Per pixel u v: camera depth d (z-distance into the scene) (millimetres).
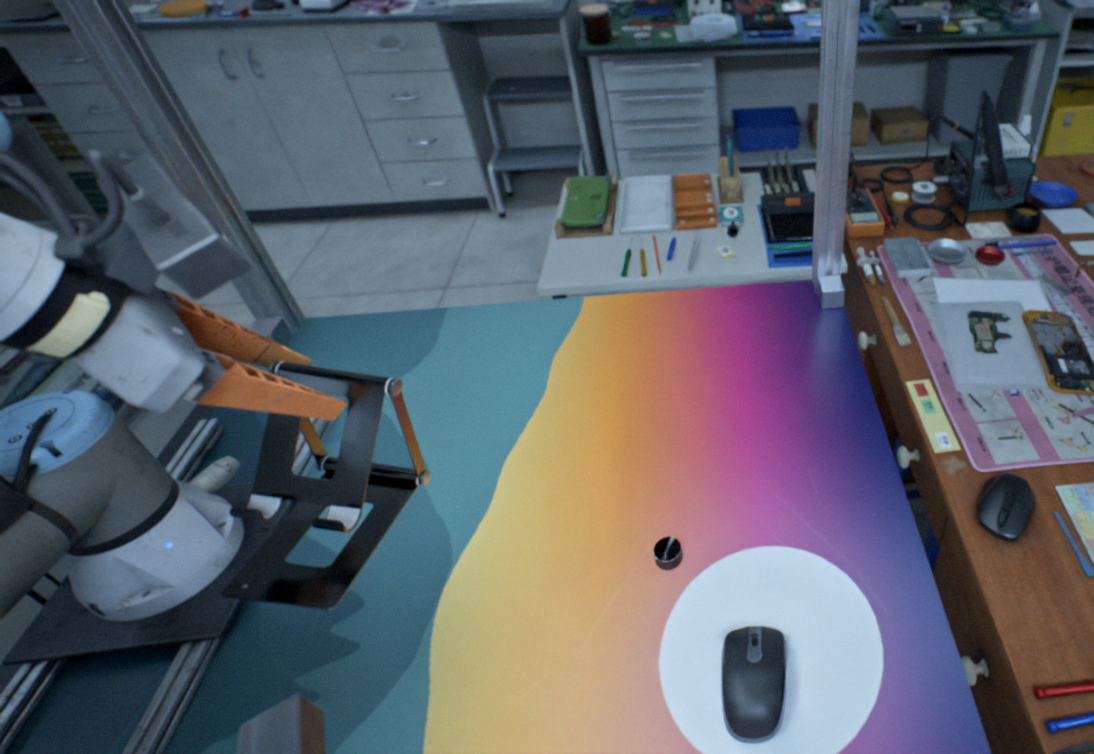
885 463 817
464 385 914
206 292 351
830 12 815
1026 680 747
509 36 2945
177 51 2391
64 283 337
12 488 510
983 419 1048
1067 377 1105
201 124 2553
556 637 648
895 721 594
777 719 572
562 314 1036
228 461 715
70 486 548
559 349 973
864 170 1712
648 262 1380
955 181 1580
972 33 2596
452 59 2586
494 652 637
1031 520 909
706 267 1368
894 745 579
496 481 791
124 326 352
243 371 400
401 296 2491
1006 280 1339
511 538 732
